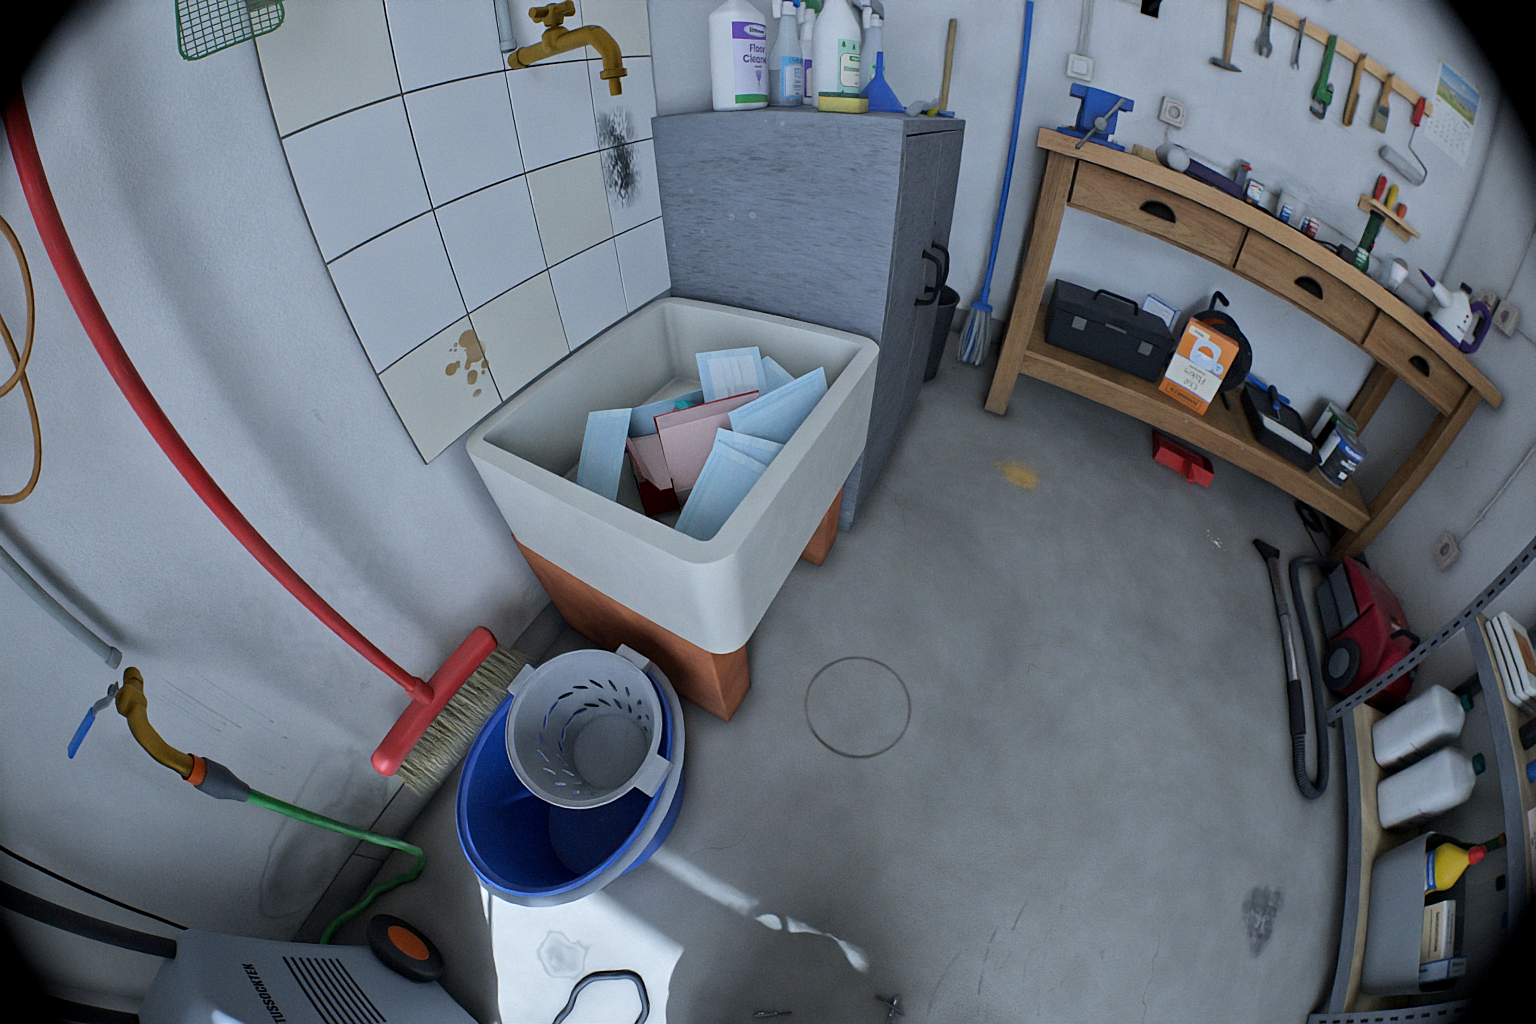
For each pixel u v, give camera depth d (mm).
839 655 938
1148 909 527
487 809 559
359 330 411
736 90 603
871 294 713
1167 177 698
